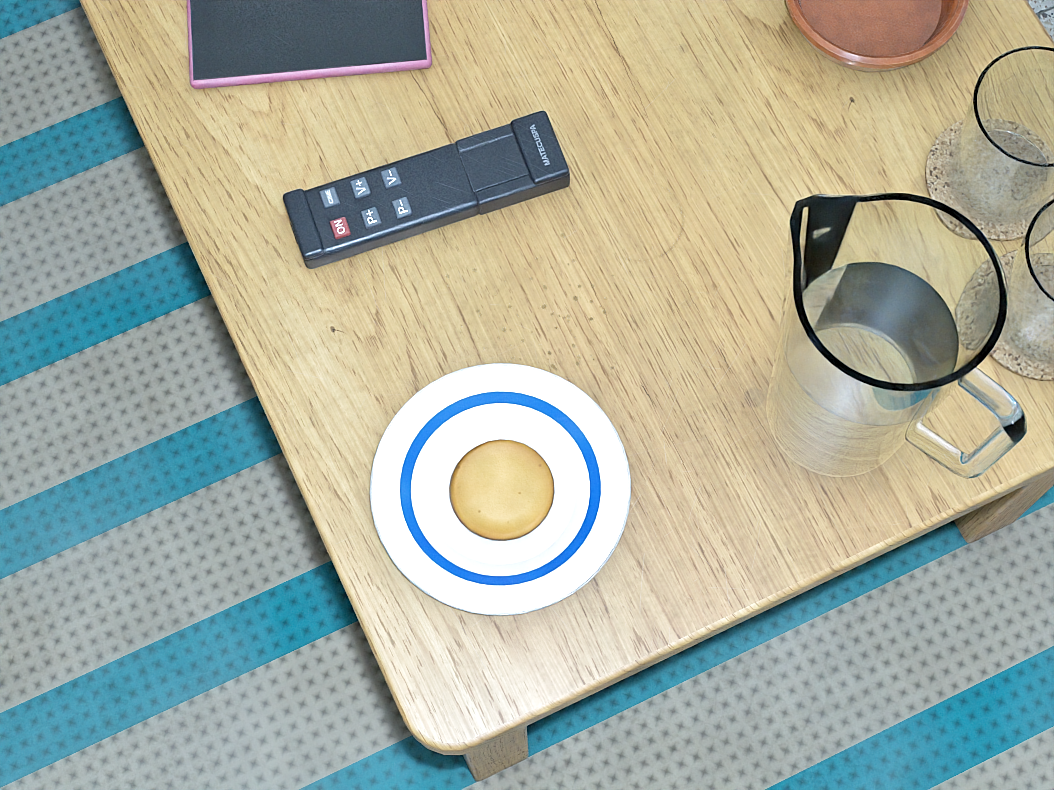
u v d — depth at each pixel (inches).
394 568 38.71
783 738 54.15
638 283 40.85
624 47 42.87
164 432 57.52
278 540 56.31
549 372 39.50
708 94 42.43
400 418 39.22
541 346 40.37
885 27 42.72
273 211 41.52
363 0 42.94
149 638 55.32
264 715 54.51
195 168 41.91
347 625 55.40
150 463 57.18
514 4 43.28
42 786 53.86
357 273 40.99
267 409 39.96
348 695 54.69
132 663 55.07
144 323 58.77
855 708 54.43
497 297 40.77
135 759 54.11
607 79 42.59
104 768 54.03
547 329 40.50
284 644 55.22
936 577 55.74
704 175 41.73
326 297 40.80
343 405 39.94
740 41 42.89
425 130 42.18
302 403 39.97
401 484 38.77
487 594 37.92
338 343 40.43
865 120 42.17
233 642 55.26
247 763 54.04
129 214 60.07
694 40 42.91
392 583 38.60
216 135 42.19
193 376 58.14
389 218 40.67
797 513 39.04
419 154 41.22
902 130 42.07
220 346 58.48
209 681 54.87
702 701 54.54
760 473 39.34
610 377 40.11
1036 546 56.04
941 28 42.02
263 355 40.35
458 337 40.46
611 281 40.87
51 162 60.73
